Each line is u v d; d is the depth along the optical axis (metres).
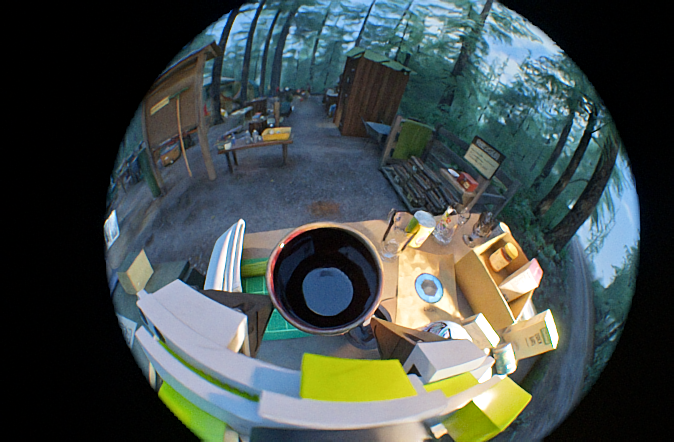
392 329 0.096
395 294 0.423
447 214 0.511
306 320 0.114
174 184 1.367
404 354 0.072
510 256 0.493
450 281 0.485
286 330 0.294
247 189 1.754
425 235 0.498
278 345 0.268
